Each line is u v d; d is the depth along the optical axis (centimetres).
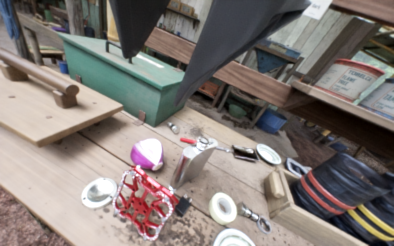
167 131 43.0
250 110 320.8
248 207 30.7
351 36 212.0
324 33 221.4
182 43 50.4
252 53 270.2
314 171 28.5
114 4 8.1
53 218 18.6
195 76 7.2
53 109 25.4
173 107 49.0
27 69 24.4
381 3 30.4
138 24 9.9
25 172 21.6
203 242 22.2
